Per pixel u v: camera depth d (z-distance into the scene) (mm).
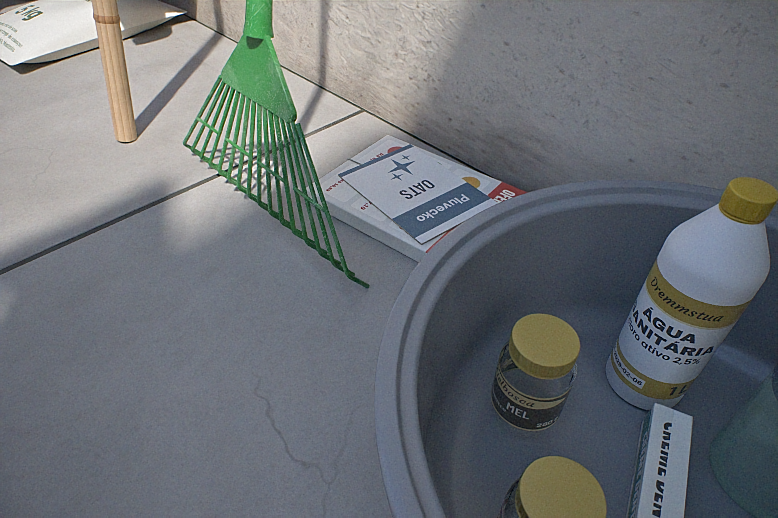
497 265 541
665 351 497
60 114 1051
